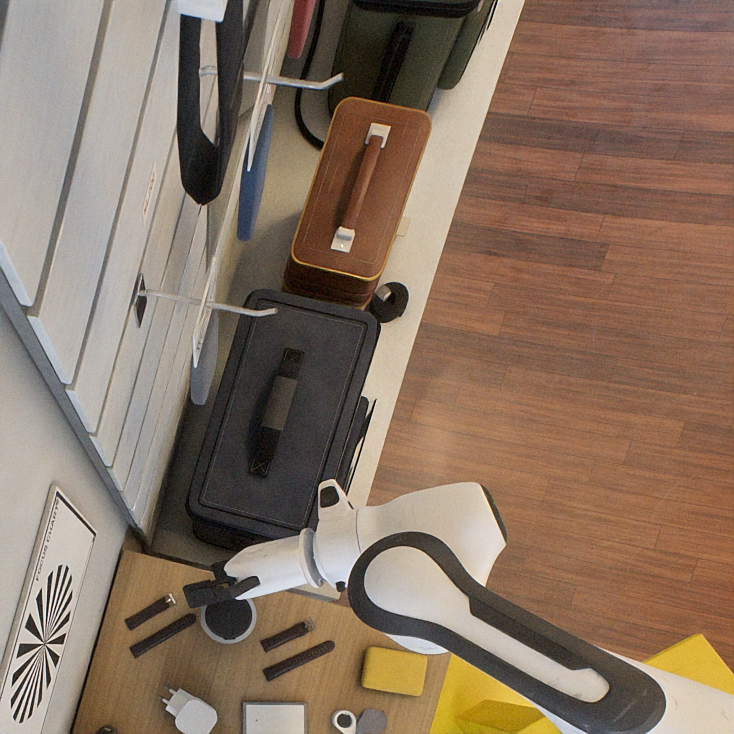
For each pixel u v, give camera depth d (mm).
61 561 628
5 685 555
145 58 435
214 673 964
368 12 1005
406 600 548
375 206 986
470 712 1653
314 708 951
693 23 1694
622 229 1695
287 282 1057
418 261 1185
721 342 1672
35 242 335
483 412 1713
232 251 1213
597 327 1694
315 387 950
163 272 649
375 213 986
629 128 1699
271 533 956
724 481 1664
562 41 1716
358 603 583
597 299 1696
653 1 1702
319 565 711
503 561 1702
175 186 605
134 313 576
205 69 559
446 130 1186
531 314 1708
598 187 1702
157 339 708
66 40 318
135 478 807
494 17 1183
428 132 983
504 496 1705
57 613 670
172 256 671
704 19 1692
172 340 802
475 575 622
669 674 498
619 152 1700
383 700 943
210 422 967
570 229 1705
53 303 380
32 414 460
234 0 313
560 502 1693
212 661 965
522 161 1718
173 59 498
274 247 1207
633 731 477
